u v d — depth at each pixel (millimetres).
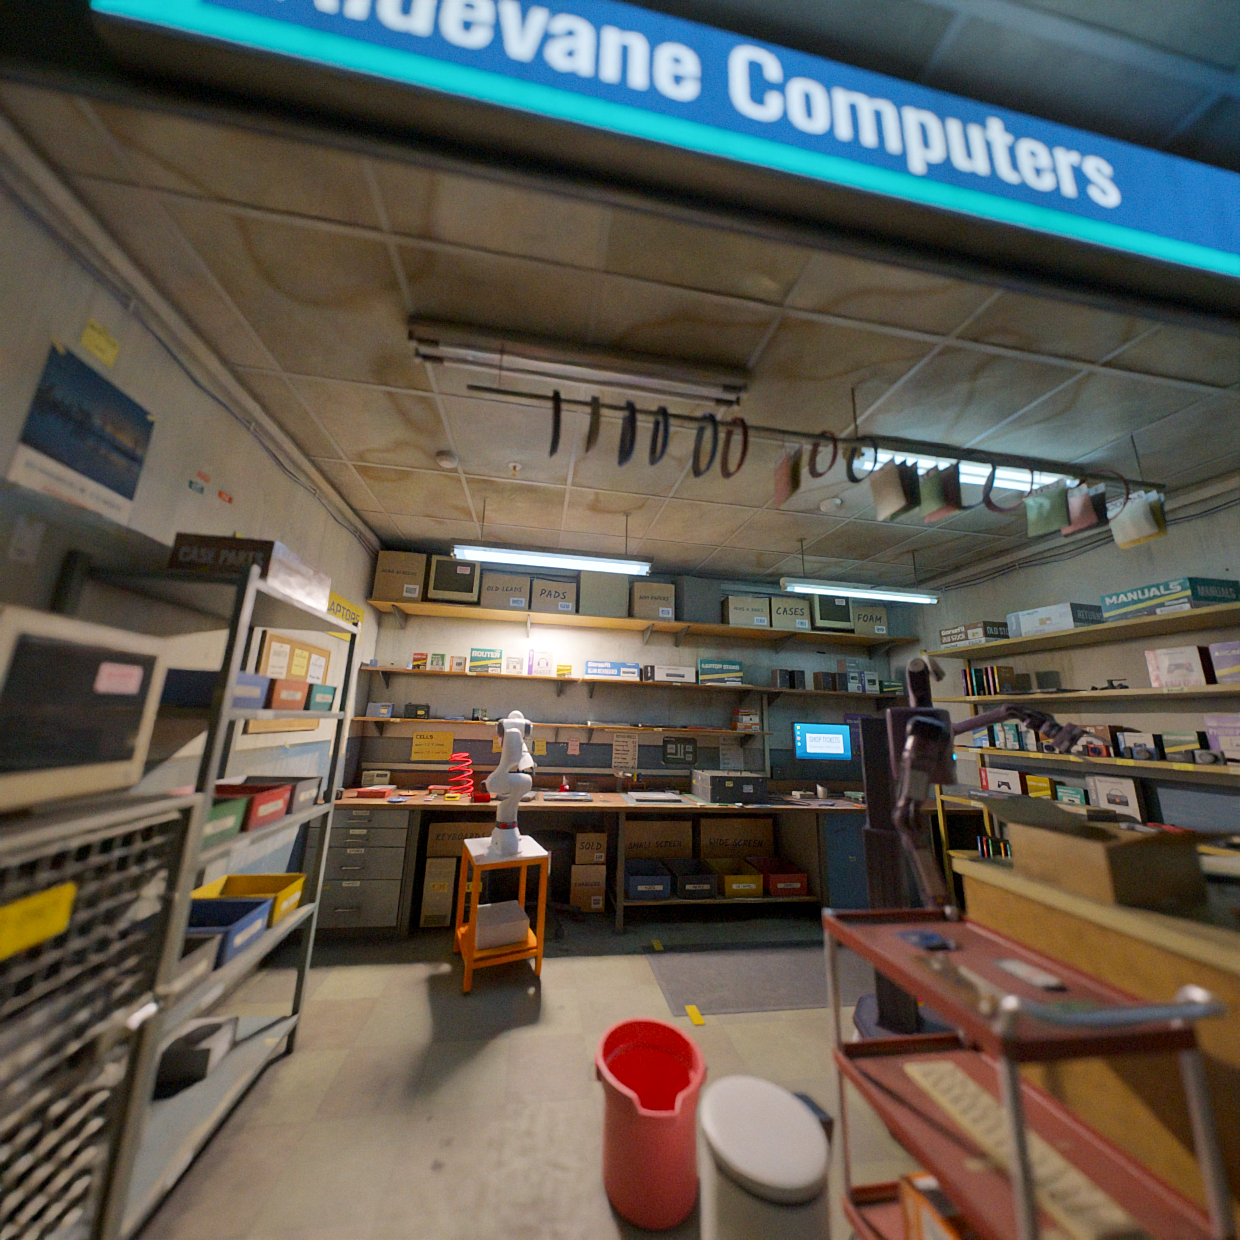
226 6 626
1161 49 812
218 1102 1258
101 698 845
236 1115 1357
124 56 632
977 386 1619
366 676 3207
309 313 1427
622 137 700
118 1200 910
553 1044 1703
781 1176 824
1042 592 2809
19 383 1023
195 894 1516
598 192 742
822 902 2841
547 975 2155
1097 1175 822
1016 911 1127
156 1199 1022
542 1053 1655
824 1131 961
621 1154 1147
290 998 1911
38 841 717
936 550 3095
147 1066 973
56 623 753
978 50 823
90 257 1158
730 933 2662
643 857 3152
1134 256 844
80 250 1133
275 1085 1470
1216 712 2058
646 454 2111
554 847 2664
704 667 3658
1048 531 1661
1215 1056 792
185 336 1433
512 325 1441
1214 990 798
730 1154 864
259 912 1413
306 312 1423
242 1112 1368
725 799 2939
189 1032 1406
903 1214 935
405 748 3237
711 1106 969
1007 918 1147
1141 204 872
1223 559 2068
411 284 1316
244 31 622
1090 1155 861
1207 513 2121
